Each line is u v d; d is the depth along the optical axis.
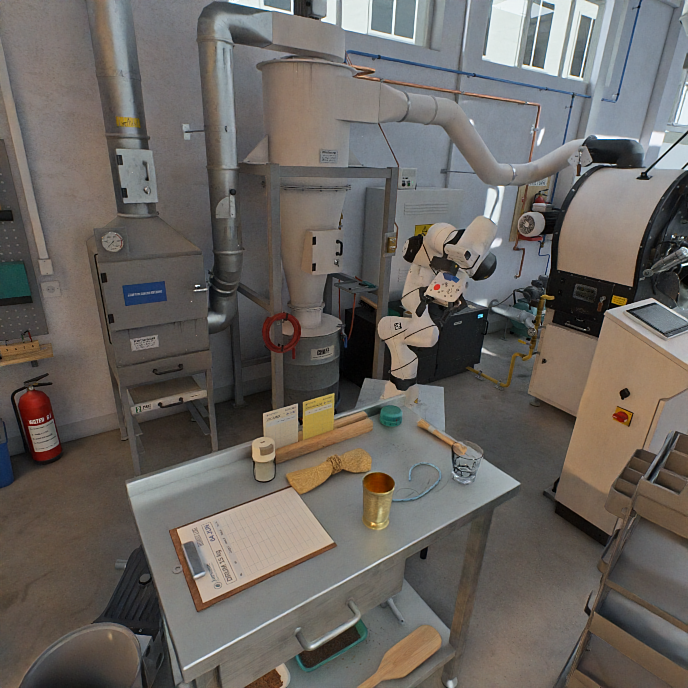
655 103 5.013
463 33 3.377
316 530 1.029
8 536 2.104
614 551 1.103
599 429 2.075
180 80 2.477
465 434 3.036
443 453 1.328
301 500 1.117
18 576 1.911
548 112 4.200
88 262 2.531
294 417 1.263
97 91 2.292
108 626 1.351
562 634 1.763
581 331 2.976
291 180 2.408
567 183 4.470
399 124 3.349
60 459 2.636
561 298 3.031
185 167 2.641
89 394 2.778
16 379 2.531
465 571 1.376
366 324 3.350
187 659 0.762
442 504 1.130
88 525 2.183
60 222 2.394
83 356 2.684
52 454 2.590
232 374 3.288
